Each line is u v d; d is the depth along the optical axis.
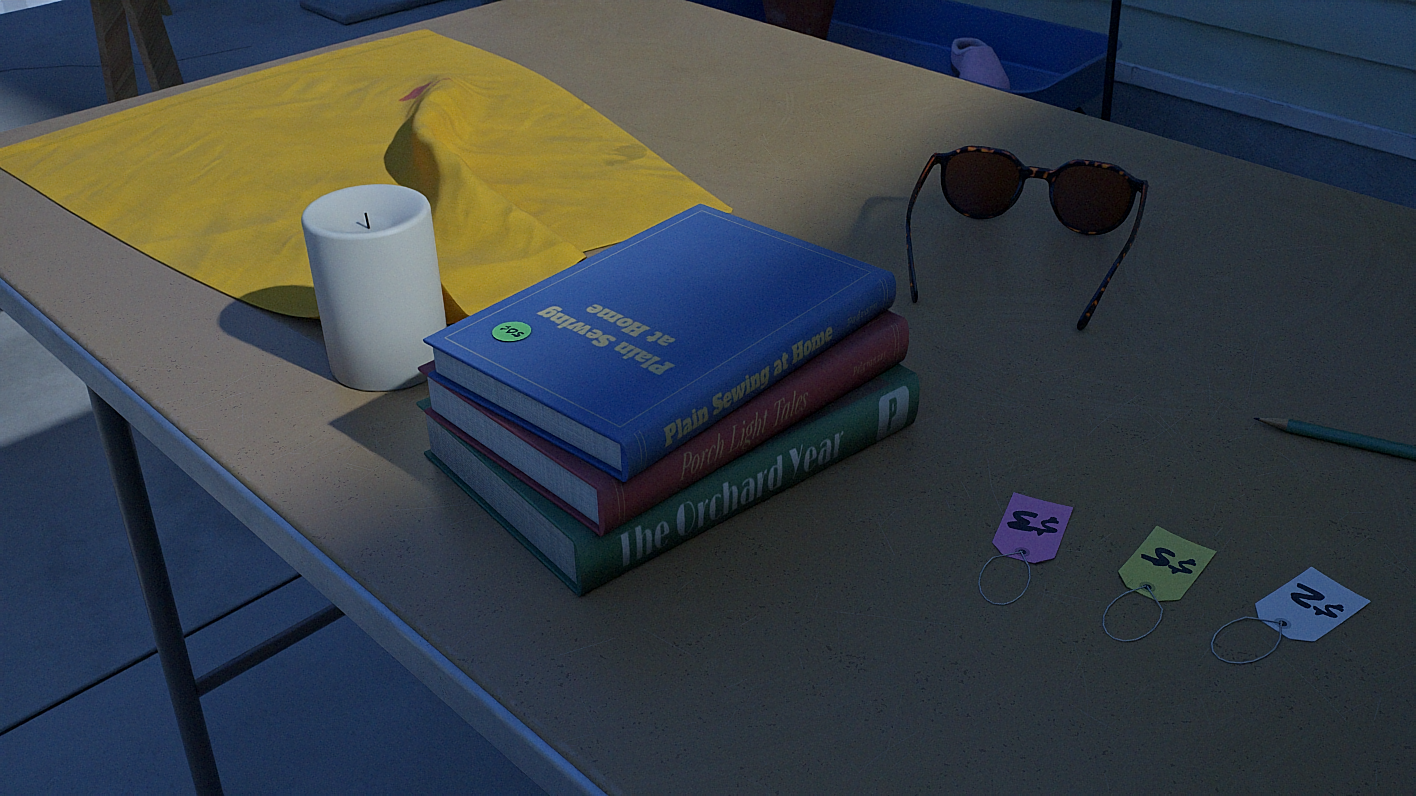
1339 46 2.406
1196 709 0.536
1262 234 0.906
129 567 1.749
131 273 0.868
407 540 0.631
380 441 0.702
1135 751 0.518
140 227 0.923
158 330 0.804
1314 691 0.544
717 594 0.597
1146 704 0.539
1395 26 2.330
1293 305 0.821
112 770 1.457
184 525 1.824
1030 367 0.761
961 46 2.682
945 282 0.850
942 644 0.569
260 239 0.902
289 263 0.873
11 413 2.065
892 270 0.865
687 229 0.727
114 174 1.002
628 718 0.534
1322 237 0.902
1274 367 0.759
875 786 0.504
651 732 0.528
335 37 3.663
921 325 0.803
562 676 0.554
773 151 1.038
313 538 0.635
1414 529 0.633
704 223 0.734
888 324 0.681
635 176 0.992
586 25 1.317
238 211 0.944
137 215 0.939
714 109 1.117
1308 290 0.838
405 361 0.736
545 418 0.591
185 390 0.746
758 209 0.946
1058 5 2.790
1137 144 1.045
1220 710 0.536
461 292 0.832
